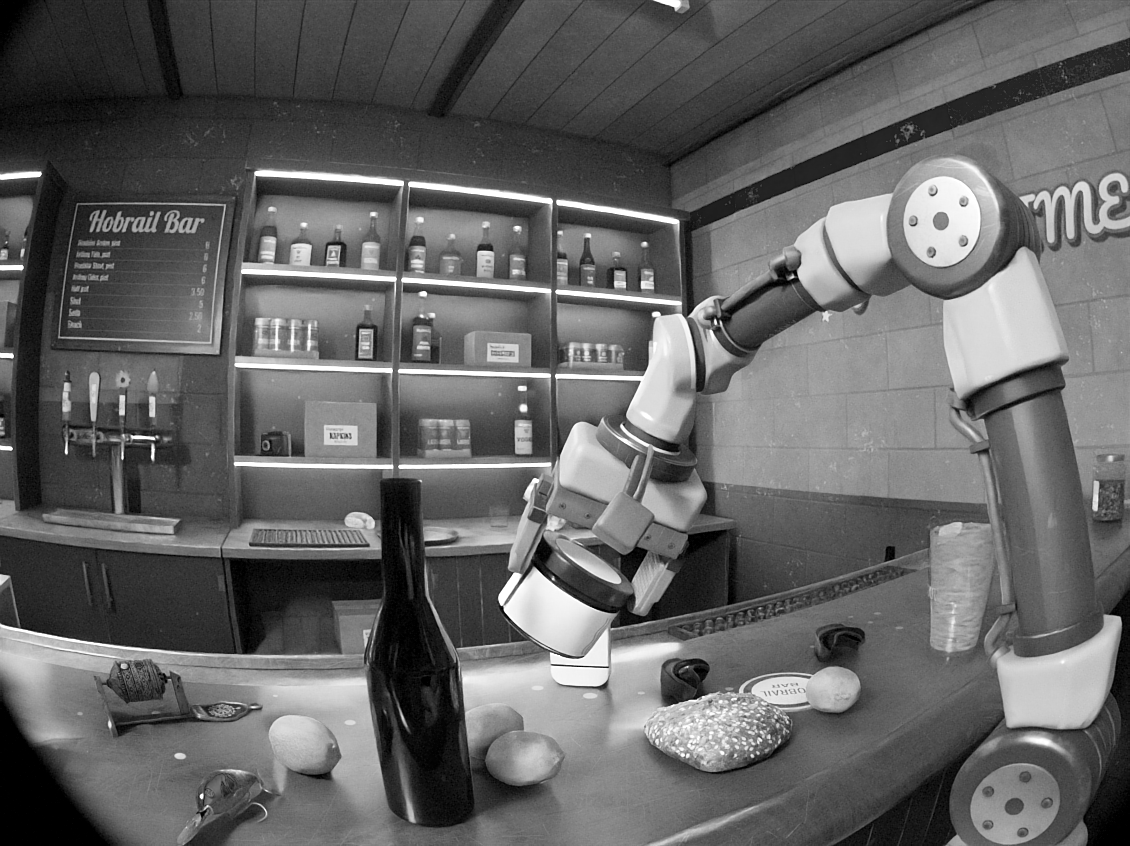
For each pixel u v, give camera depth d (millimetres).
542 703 533
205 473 2175
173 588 1585
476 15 1991
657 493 409
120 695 327
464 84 2507
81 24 1380
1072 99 1338
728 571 2802
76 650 458
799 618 768
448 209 2747
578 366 2719
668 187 3330
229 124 2285
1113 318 1291
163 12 1524
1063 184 1417
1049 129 1436
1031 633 198
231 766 327
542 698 545
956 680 487
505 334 2568
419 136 2713
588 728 480
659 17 2039
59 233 1864
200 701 418
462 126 2815
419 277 2403
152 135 2098
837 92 2255
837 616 757
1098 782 146
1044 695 175
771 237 2637
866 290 295
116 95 1971
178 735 345
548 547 436
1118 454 1034
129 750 292
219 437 2220
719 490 2901
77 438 1716
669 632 805
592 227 3080
